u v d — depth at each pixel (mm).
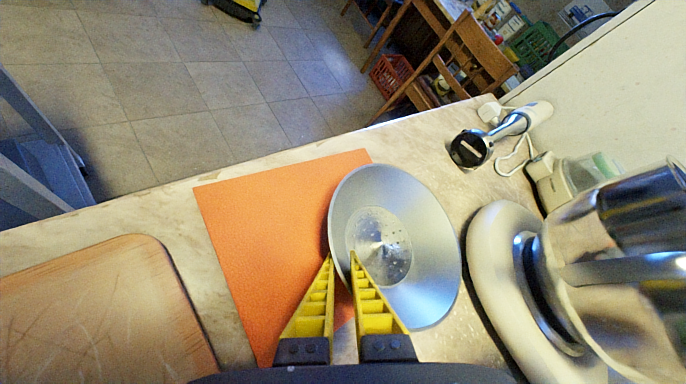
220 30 1489
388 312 119
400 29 2311
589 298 209
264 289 182
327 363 92
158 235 169
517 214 347
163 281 146
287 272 196
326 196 246
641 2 442
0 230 513
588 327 214
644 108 480
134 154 977
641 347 185
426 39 2379
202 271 172
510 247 302
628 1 1686
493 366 259
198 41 1373
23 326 114
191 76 1255
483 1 1677
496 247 288
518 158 544
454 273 234
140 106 1068
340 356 192
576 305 219
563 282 229
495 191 428
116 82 1063
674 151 471
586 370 269
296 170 242
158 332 135
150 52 1202
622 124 508
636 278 158
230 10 1521
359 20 2455
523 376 274
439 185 355
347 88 1859
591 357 284
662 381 186
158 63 1197
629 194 207
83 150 902
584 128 552
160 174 991
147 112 1072
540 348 248
